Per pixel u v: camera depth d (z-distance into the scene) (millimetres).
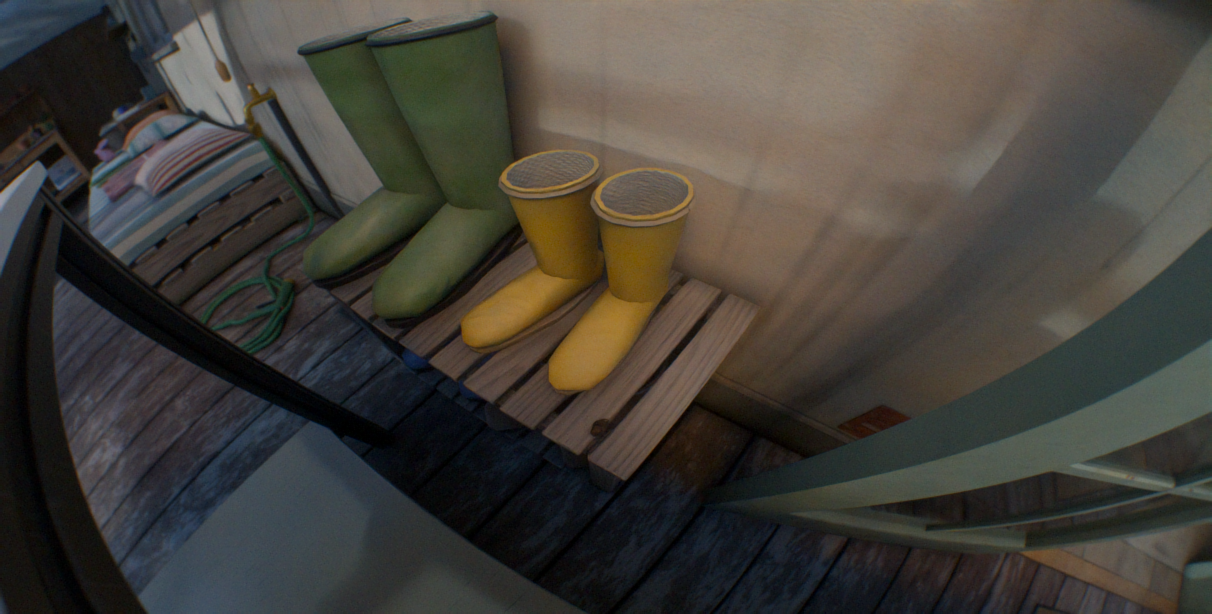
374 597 448
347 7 412
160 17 918
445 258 466
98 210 926
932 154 243
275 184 1166
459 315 501
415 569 483
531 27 338
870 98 239
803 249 407
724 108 322
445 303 499
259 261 1224
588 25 309
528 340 477
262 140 860
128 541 578
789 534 693
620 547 696
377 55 278
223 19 582
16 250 90
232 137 991
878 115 247
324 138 847
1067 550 519
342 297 524
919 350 409
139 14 980
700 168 397
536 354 465
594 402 427
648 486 776
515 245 581
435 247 467
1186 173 85
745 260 472
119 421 809
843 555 651
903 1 157
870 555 642
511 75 413
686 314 497
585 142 452
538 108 441
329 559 480
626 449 394
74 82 1317
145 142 1172
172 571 410
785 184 355
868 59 213
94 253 210
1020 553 561
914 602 551
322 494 548
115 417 816
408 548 503
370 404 892
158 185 842
